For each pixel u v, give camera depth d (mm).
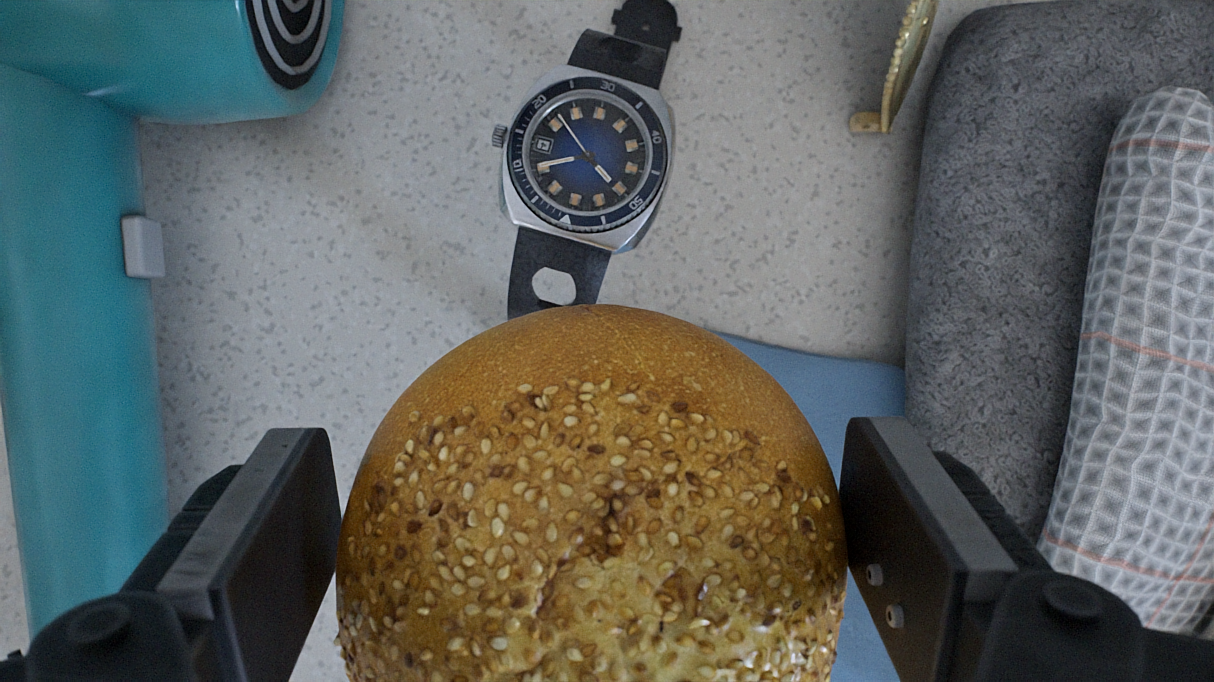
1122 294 202
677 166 265
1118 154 212
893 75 230
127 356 222
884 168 266
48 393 211
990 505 105
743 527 104
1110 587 203
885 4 271
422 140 265
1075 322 223
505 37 268
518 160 189
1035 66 231
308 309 260
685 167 265
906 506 100
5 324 212
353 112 265
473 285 261
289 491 105
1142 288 199
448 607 101
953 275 231
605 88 191
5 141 207
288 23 228
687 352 115
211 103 216
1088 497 201
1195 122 200
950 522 95
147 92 209
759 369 122
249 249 261
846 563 117
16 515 220
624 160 193
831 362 255
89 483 214
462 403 109
